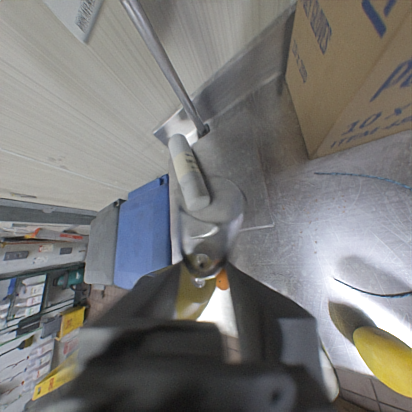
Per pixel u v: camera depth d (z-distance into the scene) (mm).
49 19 247
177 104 427
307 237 252
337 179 241
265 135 331
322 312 224
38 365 2147
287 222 274
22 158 566
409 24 94
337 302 217
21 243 2015
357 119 175
